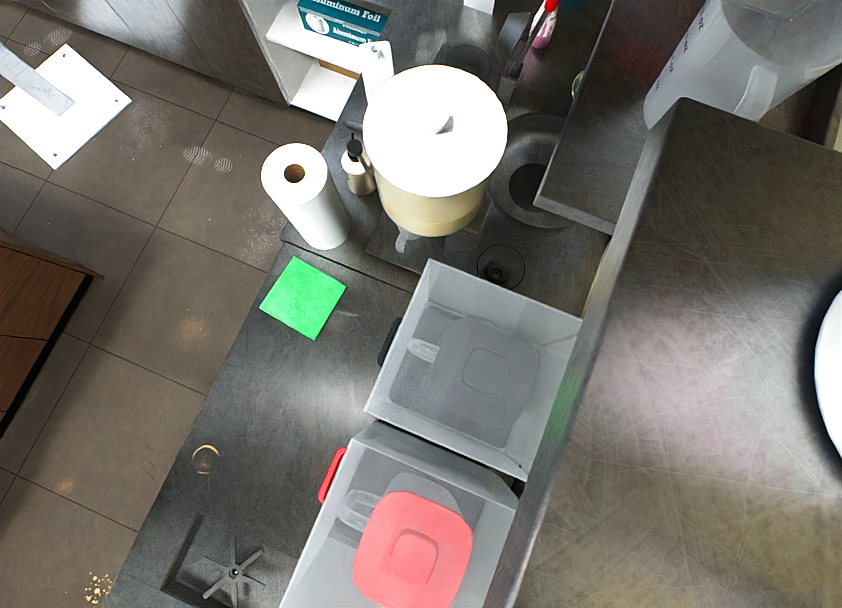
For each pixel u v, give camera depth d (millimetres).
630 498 168
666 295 183
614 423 173
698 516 167
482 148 615
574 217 485
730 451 172
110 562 1767
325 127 2135
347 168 987
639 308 182
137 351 1927
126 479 1827
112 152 2107
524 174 1119
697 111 200
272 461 987
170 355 1924
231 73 1959
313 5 1566
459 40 1195
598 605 161
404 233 1067
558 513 167
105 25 2007
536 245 1085
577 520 167
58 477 1827
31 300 1690
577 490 169
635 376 177
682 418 174
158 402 1886
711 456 171
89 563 1766
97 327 1947
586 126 485
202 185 2076
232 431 999
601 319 184
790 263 186
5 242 1512
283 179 816
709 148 196
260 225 2039
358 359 1031
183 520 963
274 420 1004
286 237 1087
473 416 604
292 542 956
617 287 185
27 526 1791
